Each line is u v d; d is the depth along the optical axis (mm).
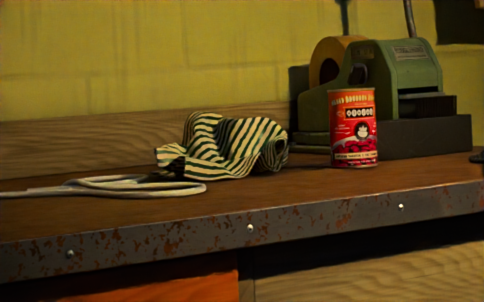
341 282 1436
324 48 2193
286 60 2303
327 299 1425
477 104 2567
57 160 2009
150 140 2104
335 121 1779
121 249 1227
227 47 2232
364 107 1771
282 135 1786
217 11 2222
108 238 1220
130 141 2083
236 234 1302
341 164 1774
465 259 1543
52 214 1382
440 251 1521
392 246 1479
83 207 1440
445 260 1525
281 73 2296
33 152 1987
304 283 1407
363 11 2406
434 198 1455
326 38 2185
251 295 1367
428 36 2497
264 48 2276
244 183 1635
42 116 2032
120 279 1261
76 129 2029
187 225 1270
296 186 1547
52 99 2042
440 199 1460
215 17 2219
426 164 1771
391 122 1881
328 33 2358
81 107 2071
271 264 1383
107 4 2101
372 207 1403
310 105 2203
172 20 2171
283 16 2301
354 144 1767
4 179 1960
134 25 2129
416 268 1499
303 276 1407
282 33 2299
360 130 1768
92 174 1962
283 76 2299
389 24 2441
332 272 1429
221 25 2226
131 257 1233
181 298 1299
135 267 1271
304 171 1774
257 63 2267
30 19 2024
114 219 1294
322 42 2198
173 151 1731
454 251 1534
